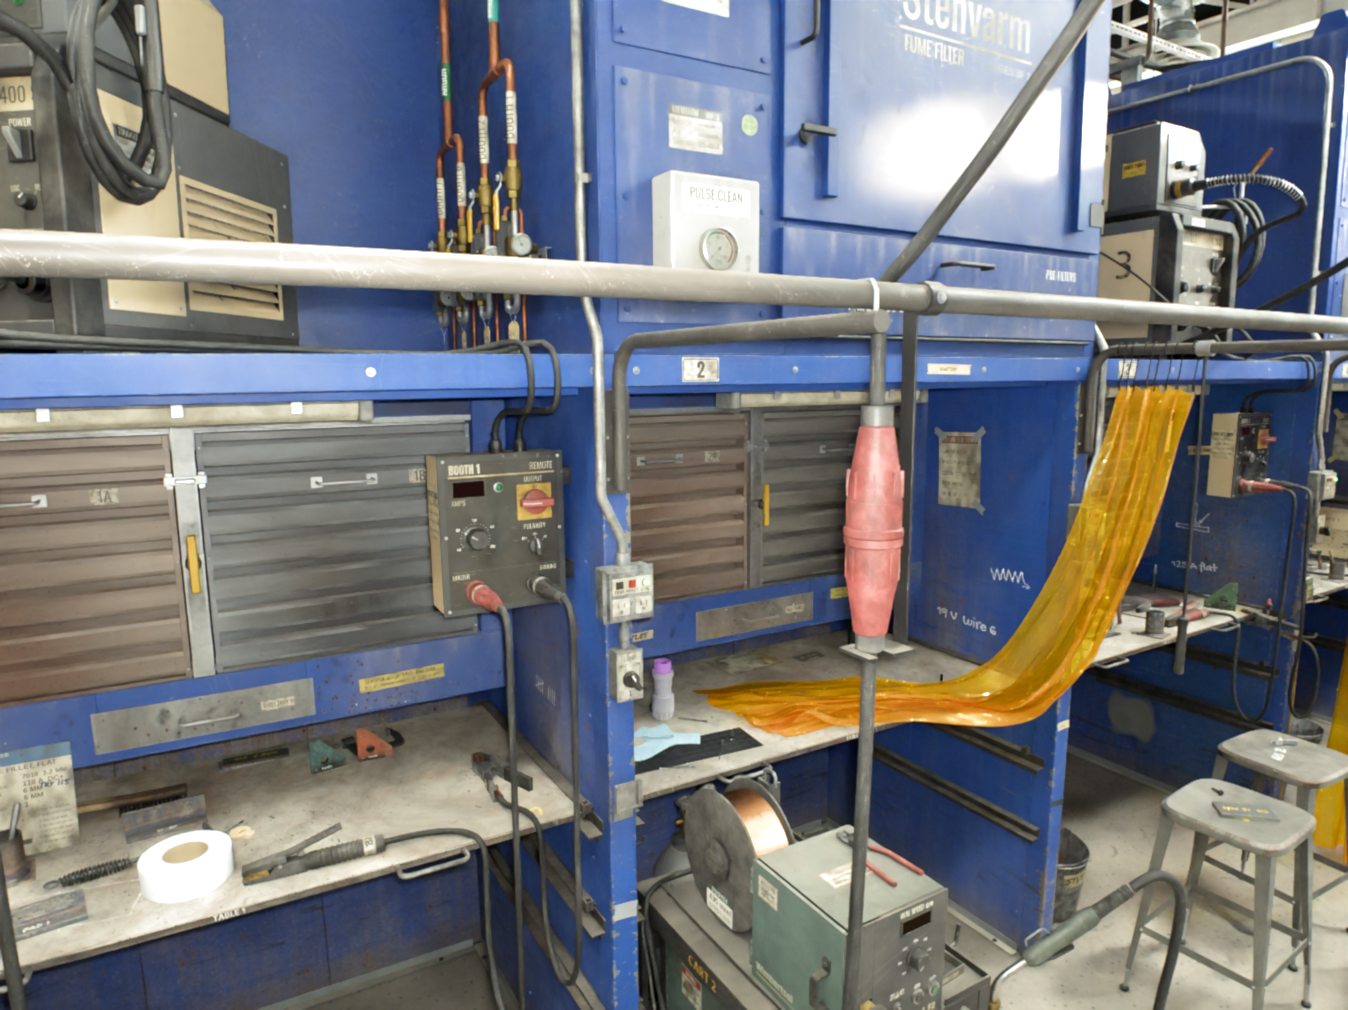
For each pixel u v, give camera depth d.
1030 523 2.494
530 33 1.742
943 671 2.636
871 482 1.053
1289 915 2.804
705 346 1.688
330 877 1.562
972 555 2.693
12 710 1.625
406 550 2.039
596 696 1.723
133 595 1.723
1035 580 2.495
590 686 1.756
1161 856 2.386
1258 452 3.149
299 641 1.901
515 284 0.771
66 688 1.682
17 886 1.521
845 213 1.801
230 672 1.823
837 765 3.369
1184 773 3.606
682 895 1.925
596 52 1.494
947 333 2.002
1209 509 3.430
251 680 1.844
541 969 2.211
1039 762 2.525
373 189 2.305
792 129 1.705
